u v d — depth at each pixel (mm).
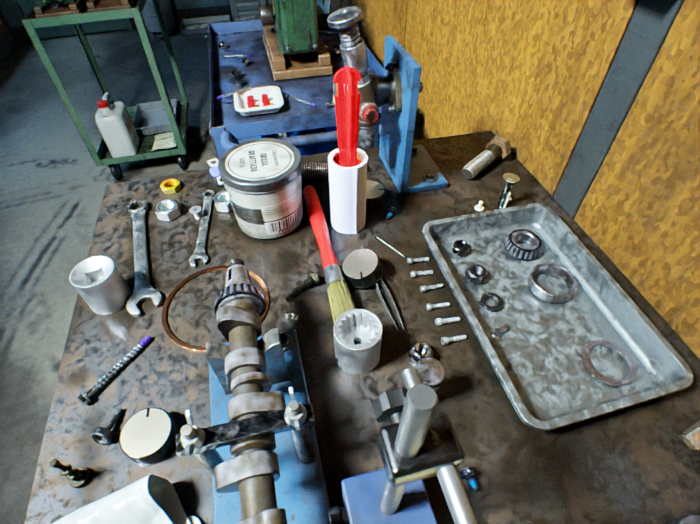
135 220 550
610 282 446
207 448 265
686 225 404
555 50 534
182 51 3359
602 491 331
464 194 599
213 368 340
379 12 1172
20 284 1649
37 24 1525
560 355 417
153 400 385
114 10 1560
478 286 479
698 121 372
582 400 384
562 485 335
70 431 364
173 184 612
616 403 352
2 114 2652
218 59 1183
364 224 549
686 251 409
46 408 1295
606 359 413
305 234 541
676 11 372
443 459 183
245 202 484
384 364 412
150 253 517
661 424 368
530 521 317
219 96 958
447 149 681
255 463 263
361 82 479
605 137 483
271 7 1107
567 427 368
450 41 804
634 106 436
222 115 952
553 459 349
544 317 449
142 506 289
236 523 307
